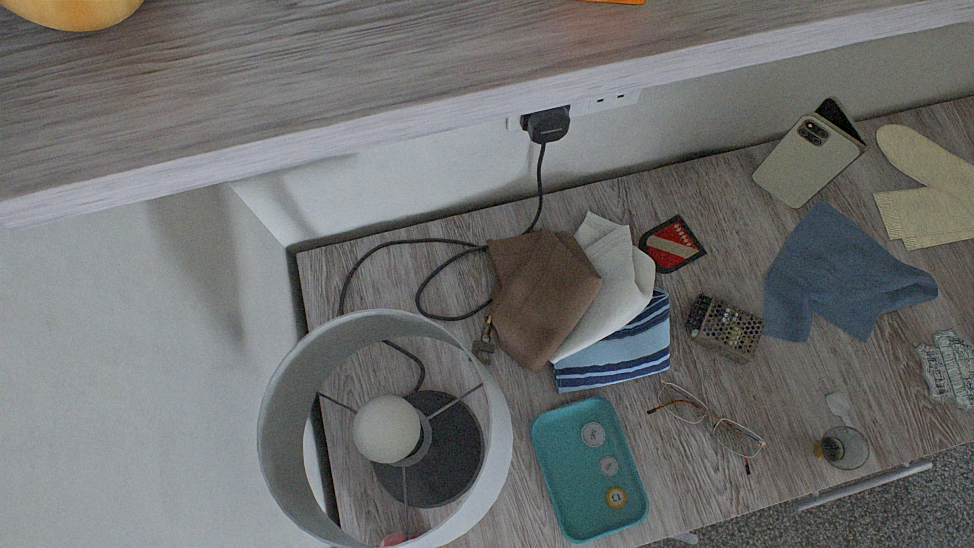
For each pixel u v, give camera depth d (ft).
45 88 0.834
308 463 2.056
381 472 2.091
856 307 2.346
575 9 0.882
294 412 1.452
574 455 2.152
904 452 2.165
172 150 0.799
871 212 2.500
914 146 2.594
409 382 2.253
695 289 2.381
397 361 2.281
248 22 0.873
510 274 2.341
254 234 2.084
